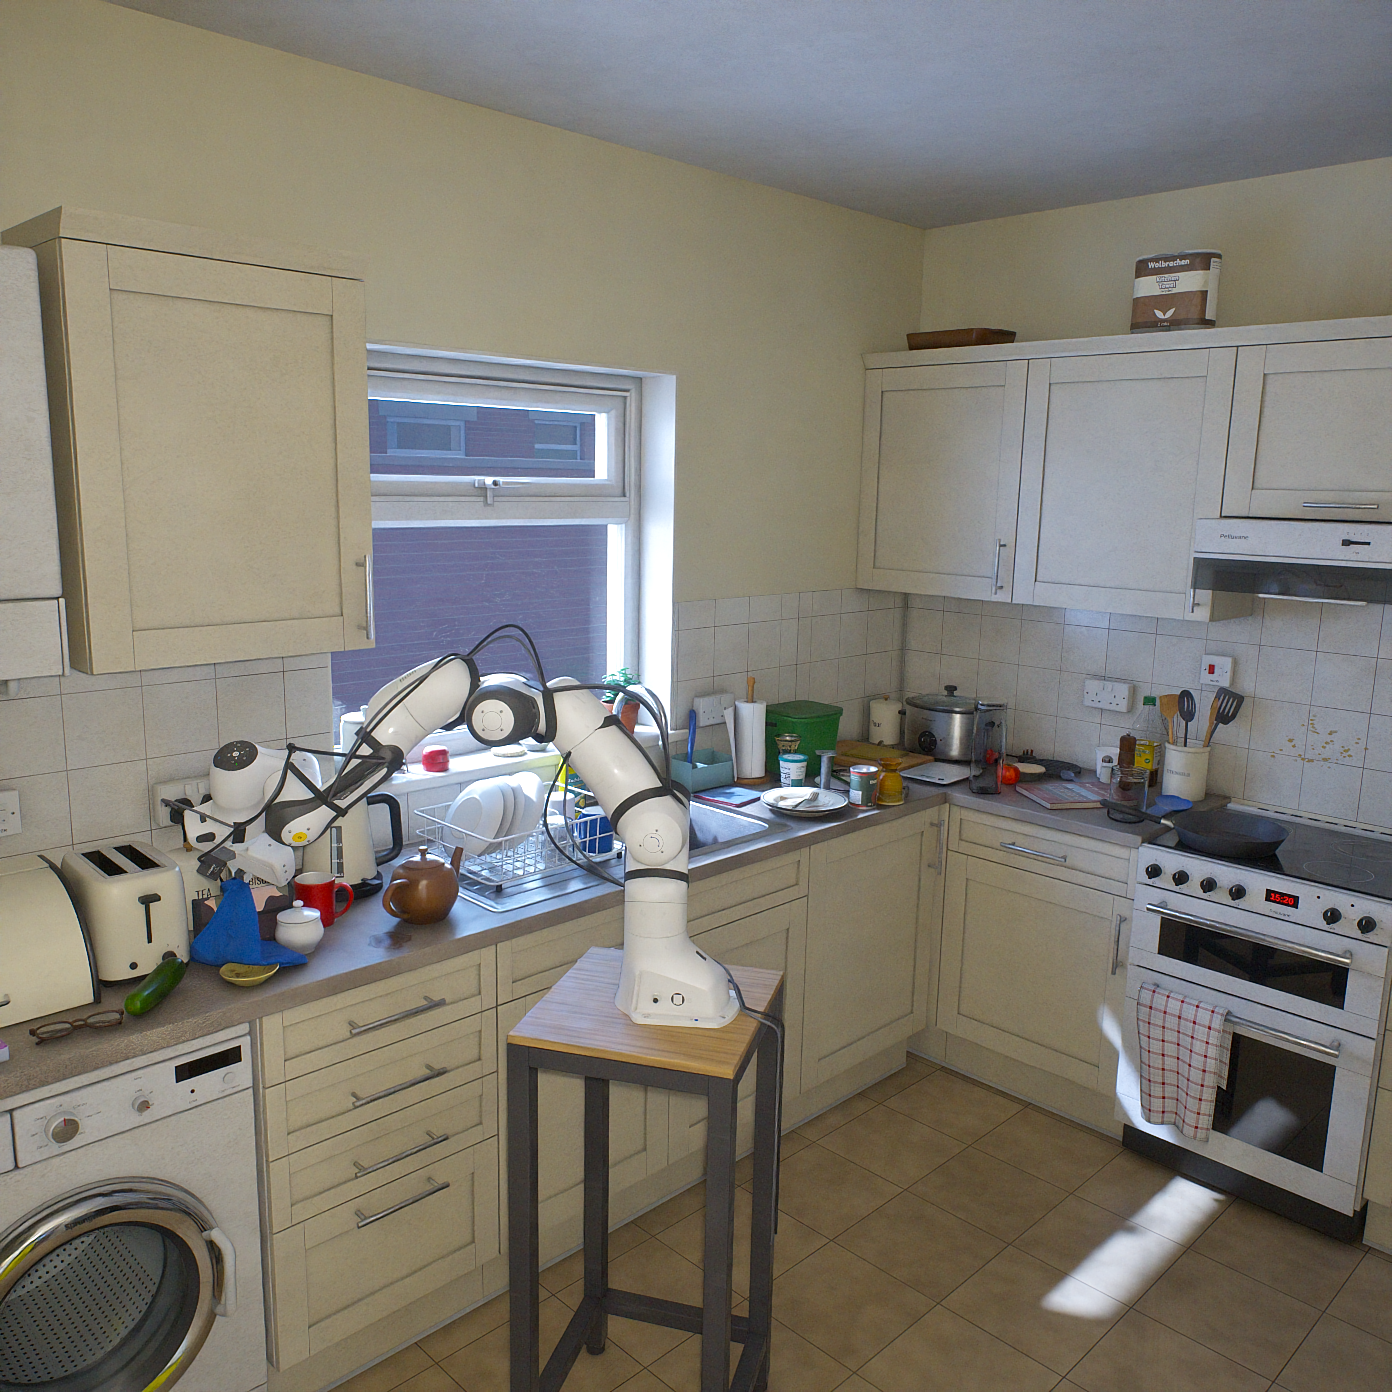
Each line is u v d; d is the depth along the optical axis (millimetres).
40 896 2017
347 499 2339
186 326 2085
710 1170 1912
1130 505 3323
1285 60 2370
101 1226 1913
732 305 3436
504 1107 2502
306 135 2491
